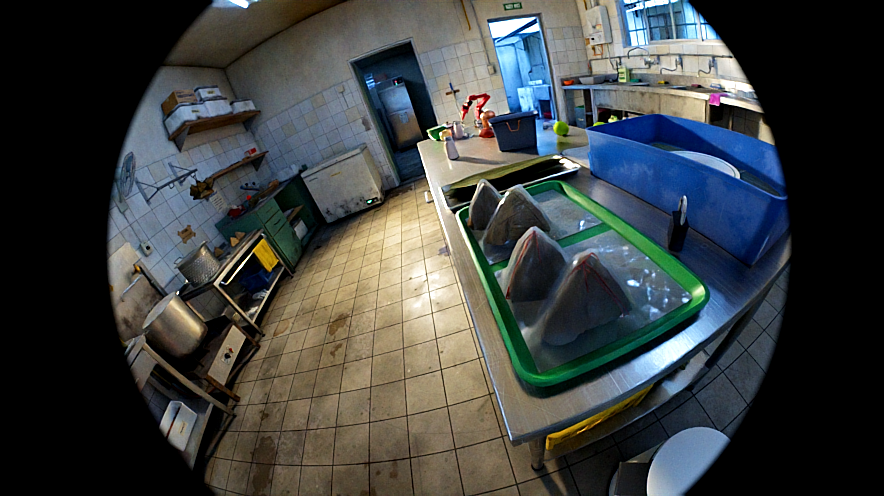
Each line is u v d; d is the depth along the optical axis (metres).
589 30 2.609
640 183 0.456
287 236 2.547
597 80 2.708
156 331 0.923
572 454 0.688
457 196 0.723
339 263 2.377
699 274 0.281
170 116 1.402
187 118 1.509
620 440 0.658
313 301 1.967
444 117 3.446
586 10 2.418
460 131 1.513
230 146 2.473
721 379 0.622
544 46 3.079
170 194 1.512
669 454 0.325
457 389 1.058
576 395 0.231
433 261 1.944
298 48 2.530
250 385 1.334
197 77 1.848
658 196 0.416
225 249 2.055
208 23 1.250
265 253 2.013
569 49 3.058
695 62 1.532
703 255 0.302
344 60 2.770
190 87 1.751
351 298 1.854
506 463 0.737
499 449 0.790
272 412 1.132
